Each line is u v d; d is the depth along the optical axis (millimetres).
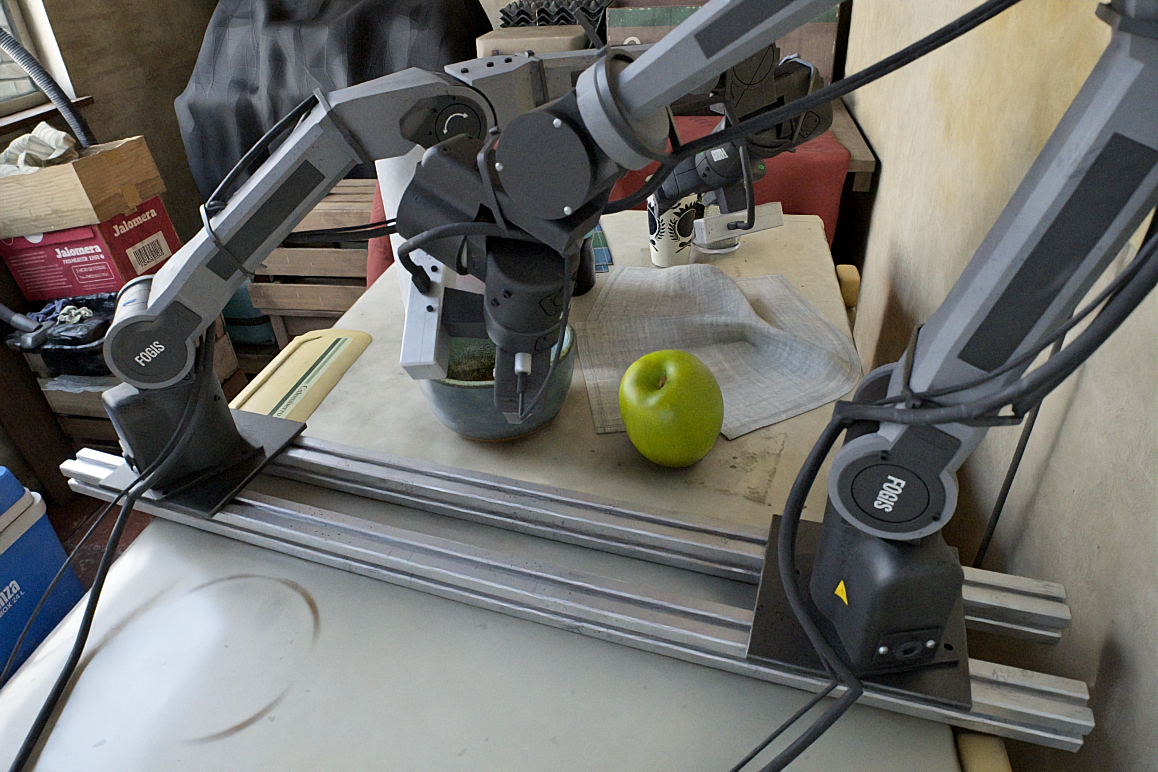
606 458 642
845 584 411
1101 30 499
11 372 1859
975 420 313
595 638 482
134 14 2257
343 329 869
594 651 474
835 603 426
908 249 1026
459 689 454
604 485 612
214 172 2133
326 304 1907
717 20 297
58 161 1696
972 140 774
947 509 345
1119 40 250
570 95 344
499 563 503
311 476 624
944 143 875
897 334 1065
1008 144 672
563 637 484
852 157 1231
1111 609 453
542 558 545
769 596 458
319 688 459
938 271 880
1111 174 256
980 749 404
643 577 525
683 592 511
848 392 709
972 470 727
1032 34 621
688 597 469
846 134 1358
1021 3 646
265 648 487
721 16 295
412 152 701
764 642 429
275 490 629
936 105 913
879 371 404
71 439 2035
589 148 350
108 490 619
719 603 501
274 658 480
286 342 2022
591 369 765
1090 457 496
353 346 830
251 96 1983
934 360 325
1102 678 456
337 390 762
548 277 414
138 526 1915
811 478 391
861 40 1449
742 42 297
